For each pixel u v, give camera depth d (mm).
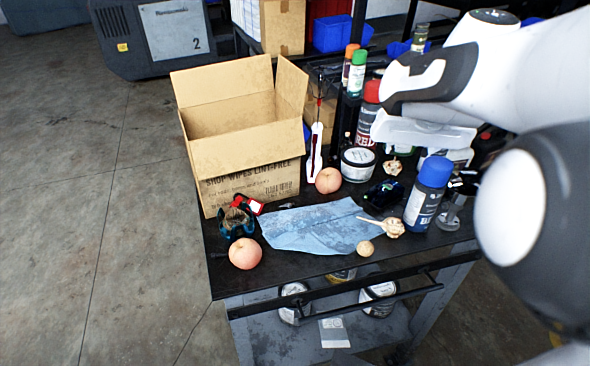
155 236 2207
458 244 895
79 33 7665
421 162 953
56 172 2974
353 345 1227
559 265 147
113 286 1920
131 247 2150
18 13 7653
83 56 6027
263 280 734
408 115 503
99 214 2448
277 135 776
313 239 809
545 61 230
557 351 214
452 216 778
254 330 1313
